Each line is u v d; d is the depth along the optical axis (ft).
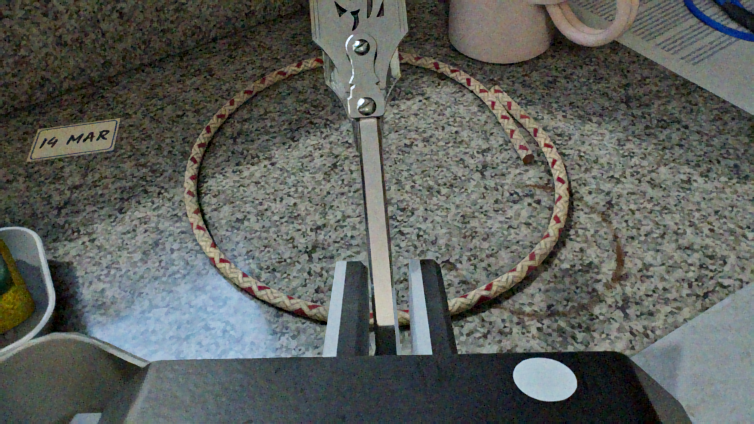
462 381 0.371
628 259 1.113
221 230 1.235
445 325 0.484
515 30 1.454
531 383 0.366
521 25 1.446
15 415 0.749
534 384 0.365
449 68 1.492
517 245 1.153
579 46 1.553
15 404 0.742
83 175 1.376
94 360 0.733
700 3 1.637
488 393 0.362
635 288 1.071
